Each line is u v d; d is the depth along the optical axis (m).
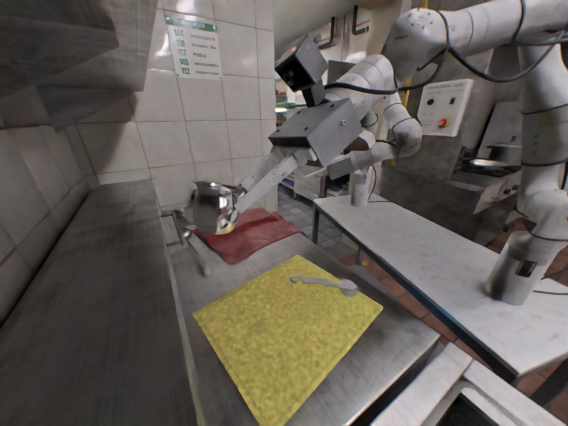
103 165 0.930
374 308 0.526
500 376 0.491
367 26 2.541
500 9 0.335
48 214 0.547
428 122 1.483
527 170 0.521
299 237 0.844
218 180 1.219
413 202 1.818
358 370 0.403
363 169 0.736
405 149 0.685
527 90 0.449
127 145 0.947
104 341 0.276
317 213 1.421
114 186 0.895
